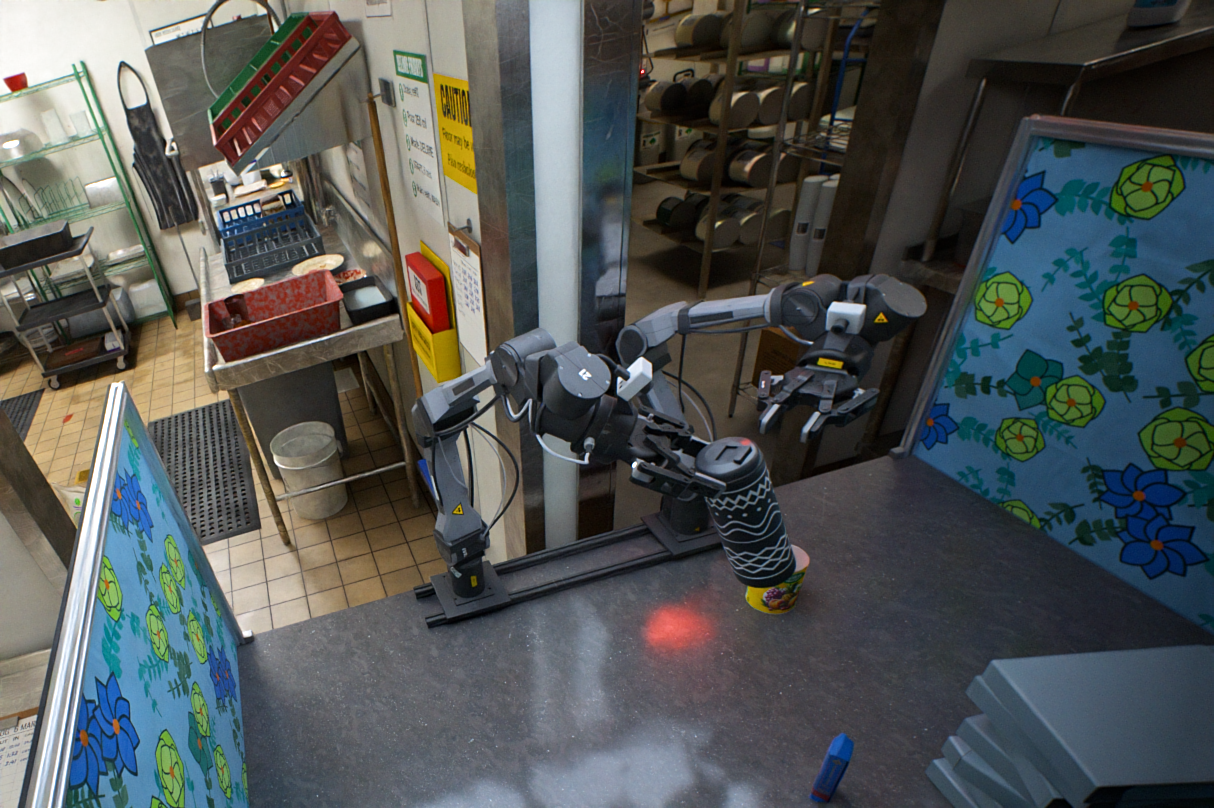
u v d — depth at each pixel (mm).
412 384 2845
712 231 3722
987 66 1657
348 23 2110
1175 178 879
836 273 2092
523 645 1245
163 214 5443
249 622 2777
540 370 767
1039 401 1118
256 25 3257
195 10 4720
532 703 1149
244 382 2535
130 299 5851
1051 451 1122
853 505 1317
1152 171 899
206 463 3835
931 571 1166
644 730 1067
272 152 2126
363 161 2491
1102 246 975
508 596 1308
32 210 5224
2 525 1301
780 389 2785
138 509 984
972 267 1146
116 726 680
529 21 922
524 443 1355
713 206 3637
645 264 4501
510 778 1057
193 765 891
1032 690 740
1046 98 1808
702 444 815
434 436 1060
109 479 824
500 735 1117
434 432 1056
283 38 2484
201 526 3367
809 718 1021
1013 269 1099
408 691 1226
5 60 4728
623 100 1000
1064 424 1091
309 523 3192
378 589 2751
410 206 1995
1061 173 998
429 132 1591
